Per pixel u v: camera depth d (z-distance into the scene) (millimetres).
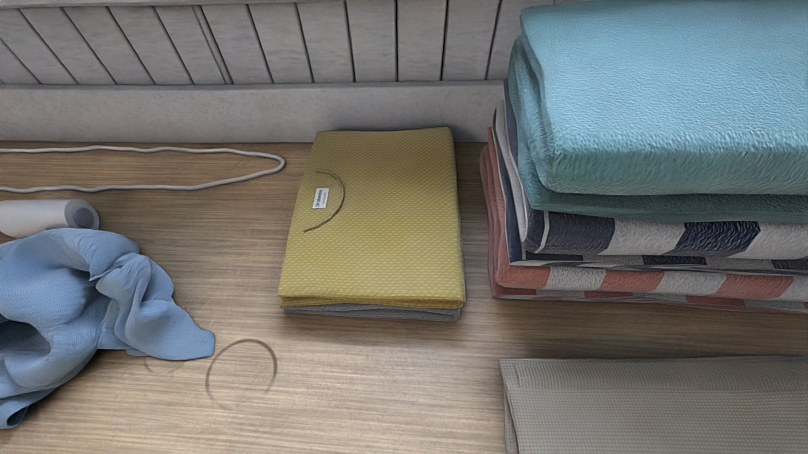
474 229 465
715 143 222
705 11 311
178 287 447
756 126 224
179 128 580
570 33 307
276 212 504
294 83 518
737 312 381
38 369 349
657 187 241
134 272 373
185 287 446
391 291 365
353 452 333
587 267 335
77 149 606
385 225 413
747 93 243
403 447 332
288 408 358
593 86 261
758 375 316
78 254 376
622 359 335
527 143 311
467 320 397
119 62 516
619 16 318
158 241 490
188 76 525
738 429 296
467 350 378
